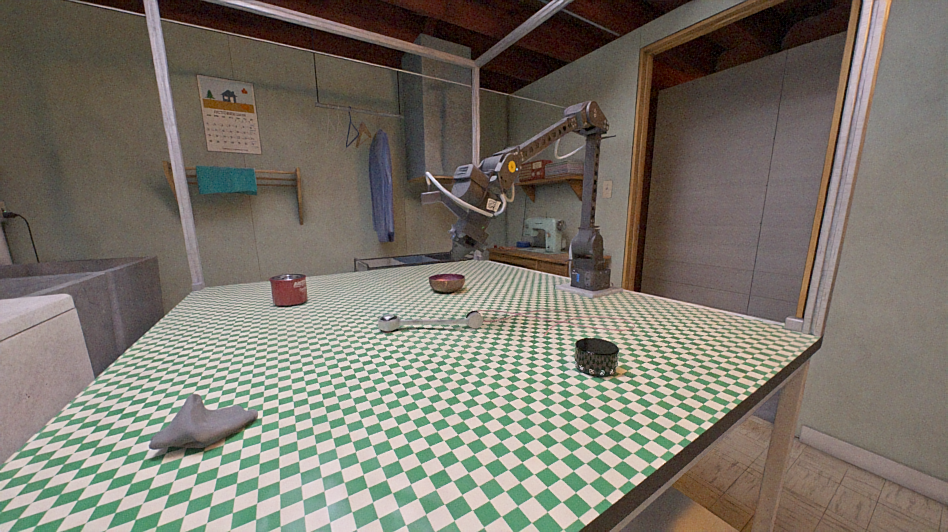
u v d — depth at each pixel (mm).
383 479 323
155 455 357
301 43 2087
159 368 565
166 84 1048
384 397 469
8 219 1514
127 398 471
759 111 2279
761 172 2309
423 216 2708
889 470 1216
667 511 880
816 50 2003
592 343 548
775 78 2185
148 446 371
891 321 1185
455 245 701
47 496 303
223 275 2053
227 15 1875
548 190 2643
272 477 326
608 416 418
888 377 1204
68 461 347
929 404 1127
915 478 1162
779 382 541
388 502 297
